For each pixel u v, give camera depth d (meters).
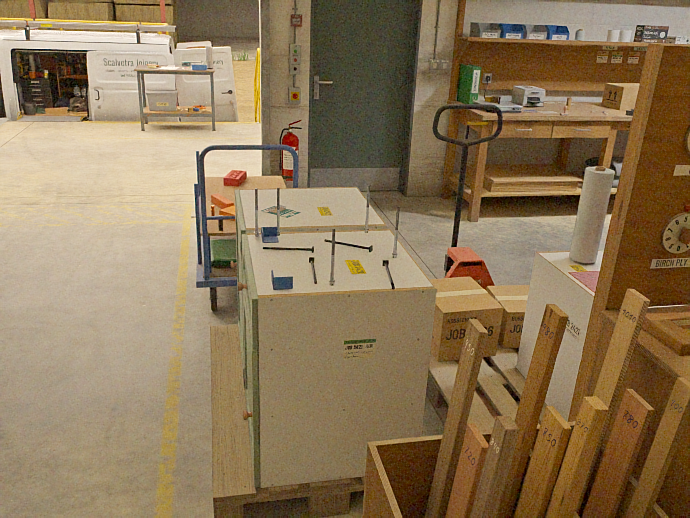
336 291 1.931
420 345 2.049
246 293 2.181
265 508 2.252
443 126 5.747
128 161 6.740
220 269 3.576
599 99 5.954
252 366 1.956
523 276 4.291
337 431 2.116
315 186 5.884
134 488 2.317
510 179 5.345
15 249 4.368
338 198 2.835
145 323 3.470
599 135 5.215
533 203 5.904
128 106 8.877
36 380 2.926
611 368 1.646
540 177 5.449
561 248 4.823
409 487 1.756
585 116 5.095
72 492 2.286
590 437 1.373
